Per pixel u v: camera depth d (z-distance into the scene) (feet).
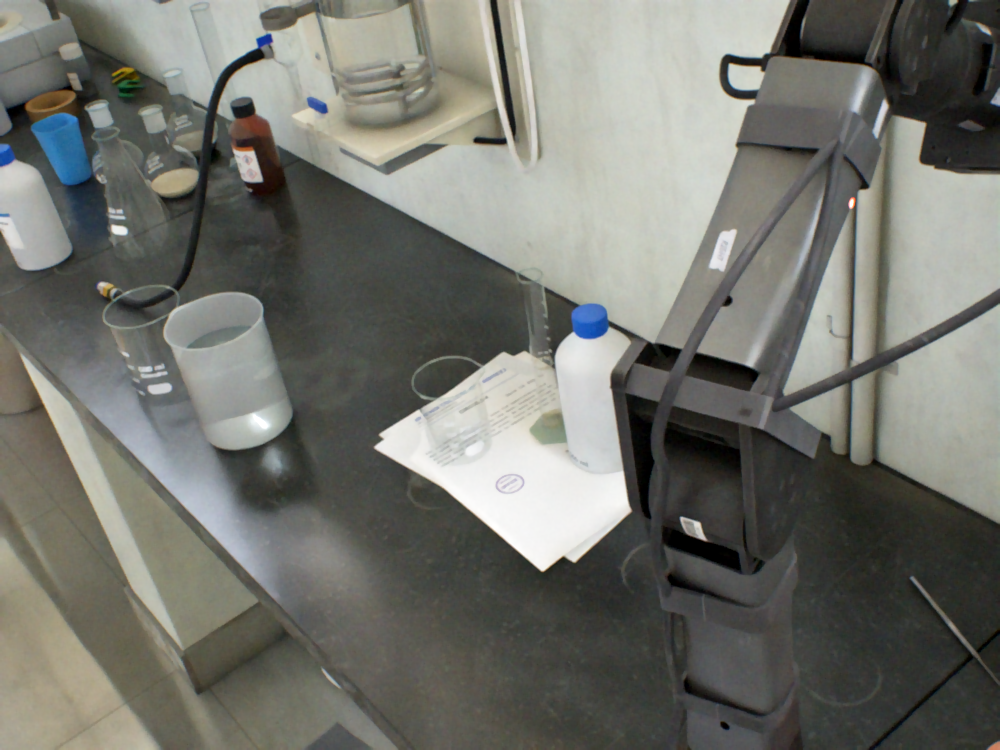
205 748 6.700
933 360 3.582
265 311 5.297
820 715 3.248
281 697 6.894
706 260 2.075
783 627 2.372
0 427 9.448
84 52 8.248
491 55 4.218
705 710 2.521
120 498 6.190
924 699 3.250
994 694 3.226
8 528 8.464
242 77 6.594
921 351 3.602
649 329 4.662
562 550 3.852
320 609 3.831
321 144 6.210
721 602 2.270
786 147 2.070
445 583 3.834
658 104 3.995
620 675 3.447
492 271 5.272
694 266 2.083
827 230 1.953
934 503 3.790
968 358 3.475
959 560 3.596
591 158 4.428
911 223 3.399
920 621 3.443
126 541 6.547
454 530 4.019
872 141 2.091
